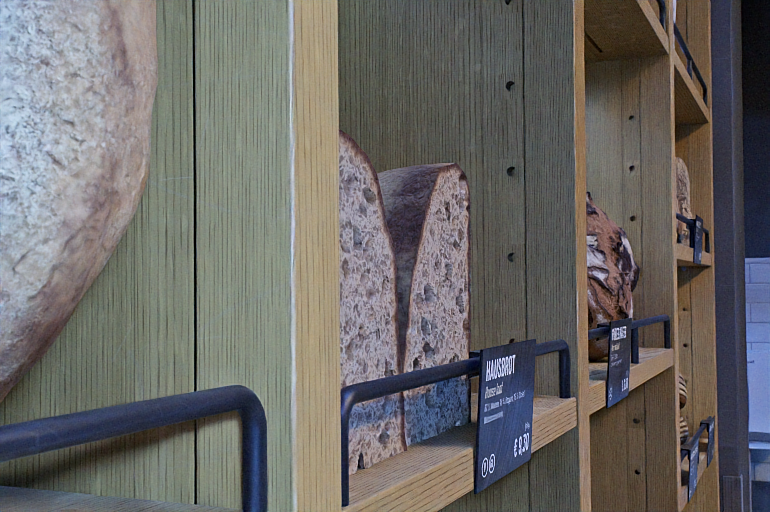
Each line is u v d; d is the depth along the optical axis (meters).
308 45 0.324
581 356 0.709
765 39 3.688
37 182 0.218
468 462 0.475
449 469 0.450
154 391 0.334
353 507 0.355
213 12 0.327
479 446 0.482
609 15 1.044
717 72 1.772
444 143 0.748
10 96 0.212
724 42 1.768
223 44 0.325
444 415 0.534
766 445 3.530
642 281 1.232
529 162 0.720
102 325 0.344
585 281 0.727
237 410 0.294
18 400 0.360
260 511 0.299
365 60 0.778
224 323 0.323
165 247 0.334
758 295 3.680
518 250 0.722
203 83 0.328
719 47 1.772
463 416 0.565
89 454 0.345
